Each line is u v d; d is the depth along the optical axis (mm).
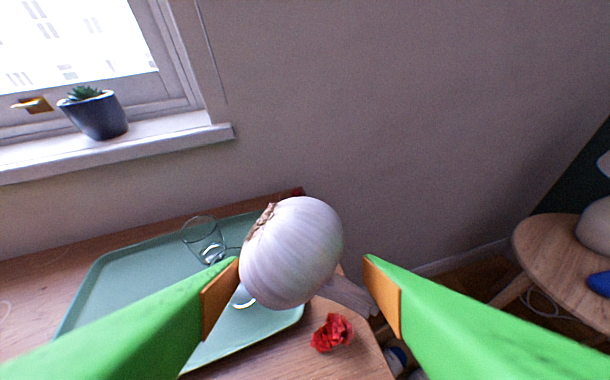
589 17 490
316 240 85
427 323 54
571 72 572
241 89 391
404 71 451
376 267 89
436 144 597
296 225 87
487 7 419
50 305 348
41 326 322
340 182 587
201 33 331
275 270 79
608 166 519
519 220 1030
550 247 633
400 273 79
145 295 340
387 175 618
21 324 328
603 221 563
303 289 82
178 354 56
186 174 458
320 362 253
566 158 815
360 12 369
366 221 719
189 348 61
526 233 678
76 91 368
